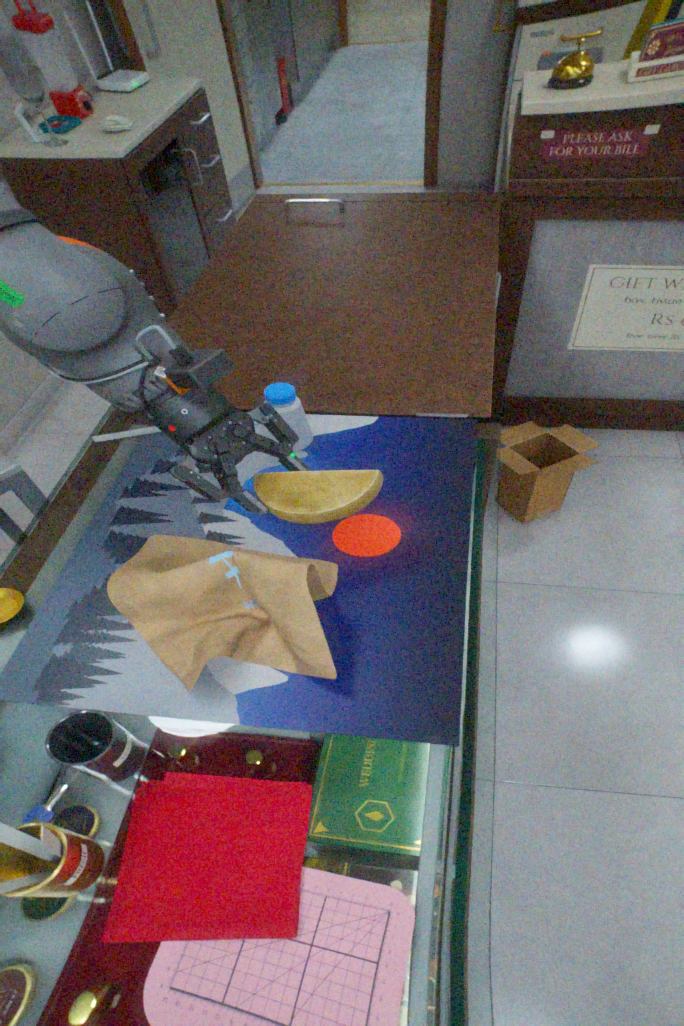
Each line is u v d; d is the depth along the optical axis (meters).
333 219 1.458
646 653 1.574
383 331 1.124
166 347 0.613
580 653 1.583
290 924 0.507
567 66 1.288
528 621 1.652
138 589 0.705
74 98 2.131
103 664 0.695
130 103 2.285
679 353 1.838
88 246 0.584
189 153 2.402
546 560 1.784
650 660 1.560
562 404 2.038
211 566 0.694
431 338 1.100
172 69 2.731
